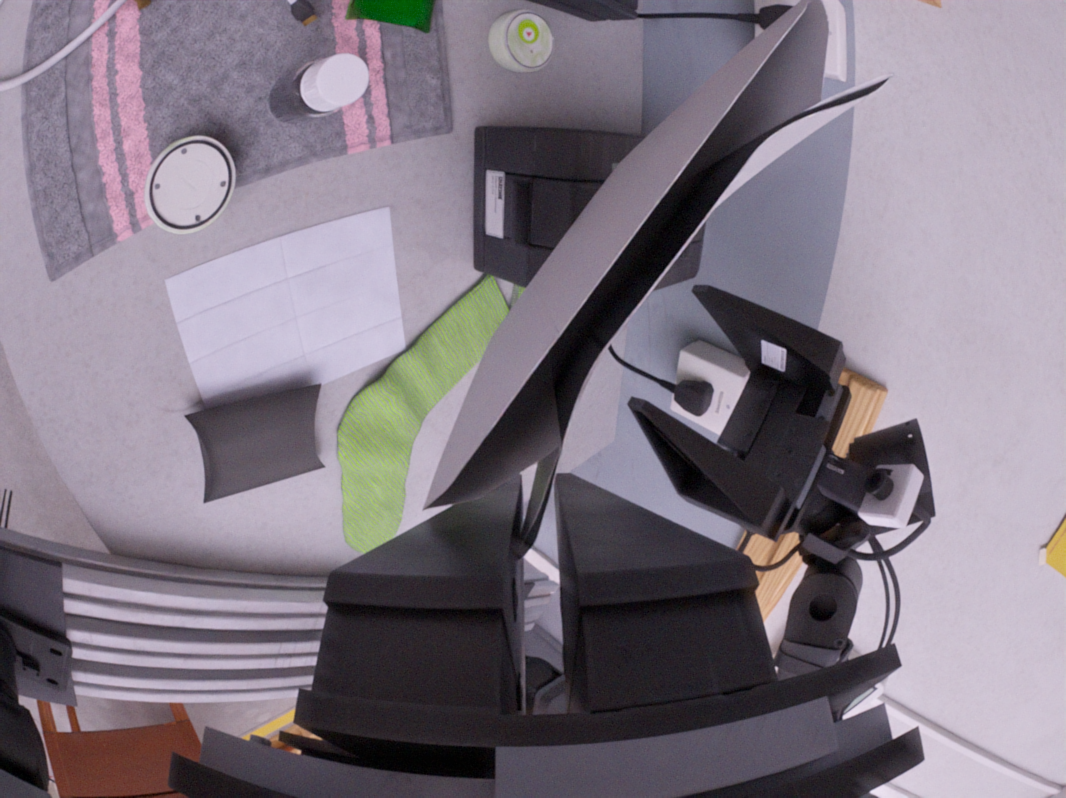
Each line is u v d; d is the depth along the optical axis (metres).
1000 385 0.295
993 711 0.314
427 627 0.059
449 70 0.316
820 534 0.316
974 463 0.340
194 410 0.294
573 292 0.092
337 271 0.337
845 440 0.448
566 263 0.152
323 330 0.350
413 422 0.438
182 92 0.189
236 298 0.288
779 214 0.429
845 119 0.324
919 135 0.272
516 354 0.115
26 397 0.182
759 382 0.304
